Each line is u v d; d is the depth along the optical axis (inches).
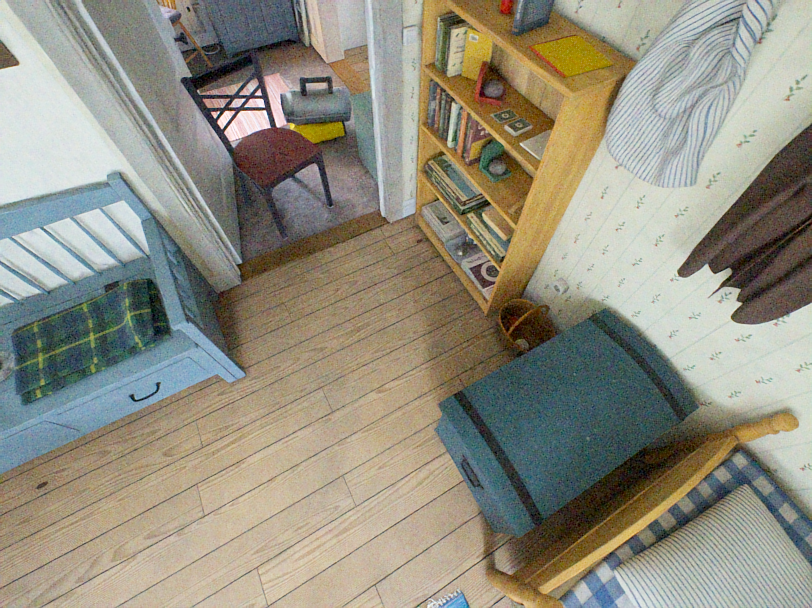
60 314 61.86
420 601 59.25
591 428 52.53
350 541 63.21
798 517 47.28
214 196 82.34
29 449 61.11
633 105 41.63
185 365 64.61
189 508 65.45
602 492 67.38
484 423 52.61
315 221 99.61
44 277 65.07
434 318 85.12
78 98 49.06
